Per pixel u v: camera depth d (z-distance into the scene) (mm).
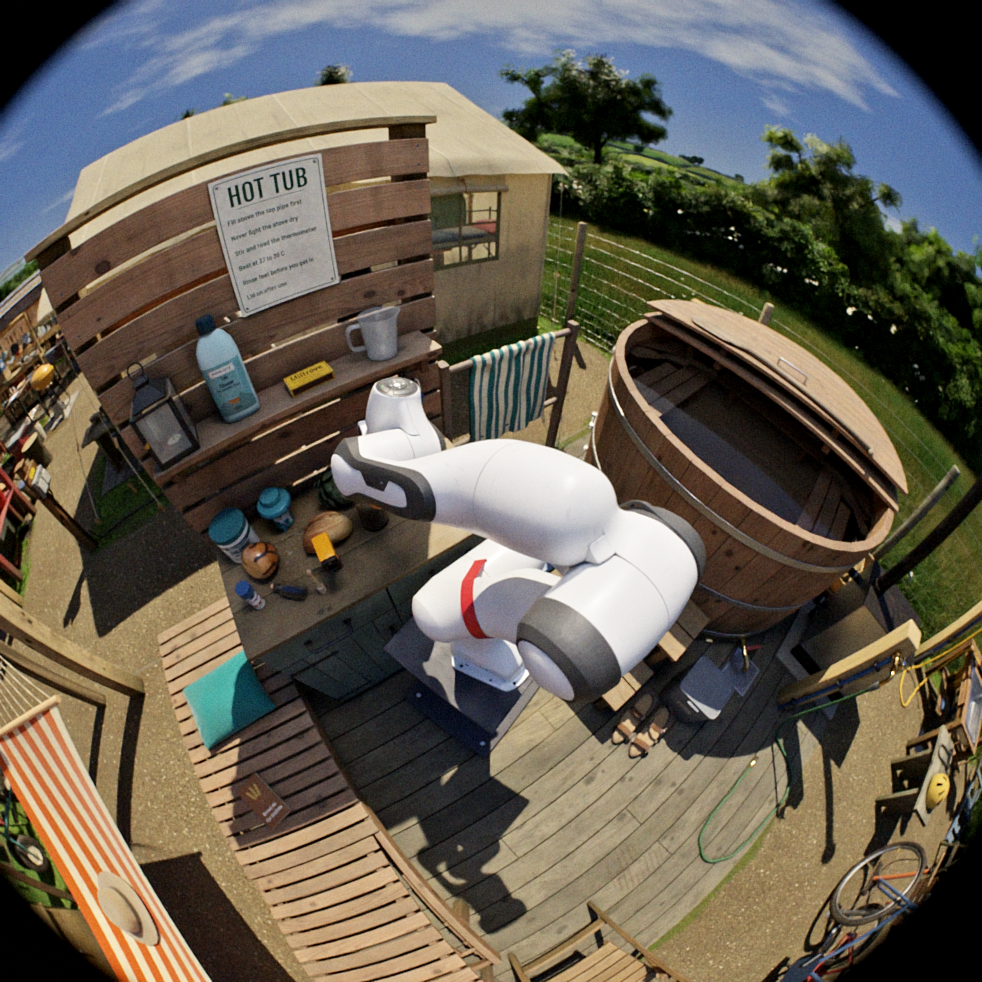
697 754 1251
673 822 1051
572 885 911
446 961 464
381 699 1479
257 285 638
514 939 733
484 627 507
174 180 1330
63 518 1517
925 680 1014
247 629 812
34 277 2263
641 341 1893
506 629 463
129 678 1239
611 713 1431
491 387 1390
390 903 850
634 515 330
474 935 631
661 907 754
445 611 535
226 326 655
